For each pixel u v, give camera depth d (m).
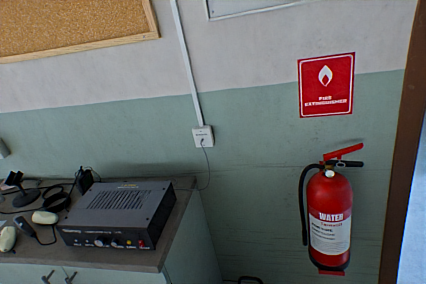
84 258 0.919
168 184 1.012
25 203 1.240
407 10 0.772
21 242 1.045
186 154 1.173
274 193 1.175
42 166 1.402
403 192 1.031
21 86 1.181
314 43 0.858
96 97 1.128
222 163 1.156
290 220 1.230
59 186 1.310
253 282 1.496
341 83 0.896
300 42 0.865
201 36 0.920
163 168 1.240
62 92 1.152
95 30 0.974
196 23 0.903
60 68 1.097
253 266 1.435
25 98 1.209
